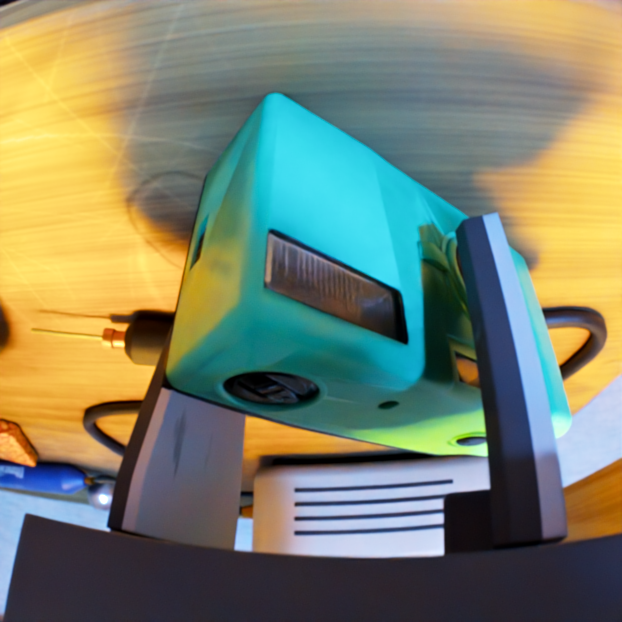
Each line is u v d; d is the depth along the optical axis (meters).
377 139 0.105
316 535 0.297
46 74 0.085
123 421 0.285
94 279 0.152
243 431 0.102
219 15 0.078
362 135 0.104
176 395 0.082
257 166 0.078
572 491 0.328
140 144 0.105
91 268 0.147
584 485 0.309
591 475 0.300
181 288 0.092
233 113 0.099
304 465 0.334
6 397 0.262
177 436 0.080
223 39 0.083
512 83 0.089
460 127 0.100
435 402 0.086
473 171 0.112
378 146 0.107
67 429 0.312
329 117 0.100
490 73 0.087
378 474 0.317
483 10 0.075
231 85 0.092
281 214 0.073
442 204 0.118
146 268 0.147
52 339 0.191
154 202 0.122
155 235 0.134
